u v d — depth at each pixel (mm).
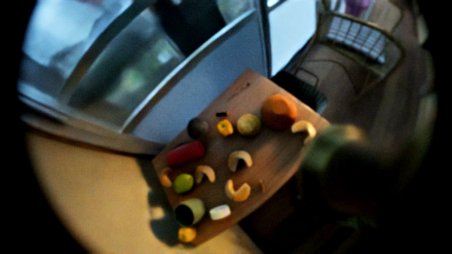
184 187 303
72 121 232
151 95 414
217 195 311
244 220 589
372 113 596
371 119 584
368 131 564
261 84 447
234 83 489
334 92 783
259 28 568
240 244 399
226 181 326
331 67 886
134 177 351
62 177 137
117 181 279
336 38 561
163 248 203
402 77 557
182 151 376
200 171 341
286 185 628
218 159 367
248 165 313
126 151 396
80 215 117
